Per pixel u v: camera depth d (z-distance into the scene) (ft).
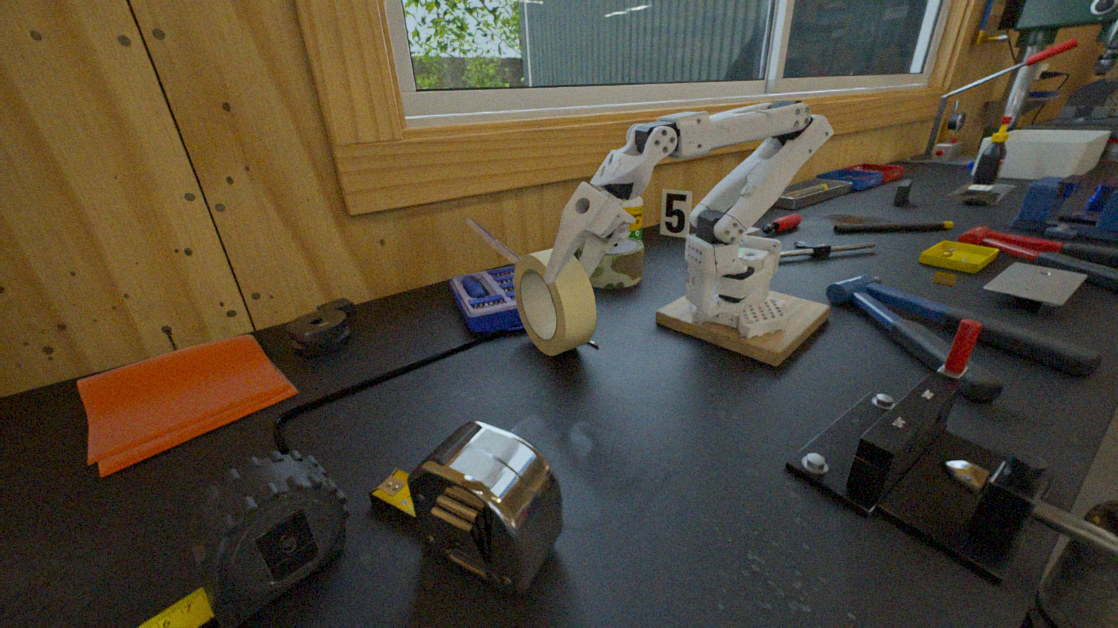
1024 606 0.803
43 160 1.454
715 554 0.910
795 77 3.949
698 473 1.103
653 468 1.123
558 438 1.236
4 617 0.862
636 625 0.796
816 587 0.844
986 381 1.280
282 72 1.731
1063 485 1.033
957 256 2.355
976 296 1.933
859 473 0.992
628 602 0.832
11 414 1.448
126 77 1.500
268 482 0.834
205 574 0.804
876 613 0.799
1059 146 3.779
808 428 1.232
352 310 1.911
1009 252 2.299
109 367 1.714
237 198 1.774
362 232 2.088
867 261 2.363
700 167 3.345
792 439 1.197
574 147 2.554
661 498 1.040
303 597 0.867
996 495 0.857
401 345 1.748
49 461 1.243
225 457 1.225
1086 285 1.987
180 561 0.949
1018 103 5.699
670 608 0.819
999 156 3.715
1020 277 1.950
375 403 1.416
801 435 1.209
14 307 1.522
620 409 1.338
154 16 1.493
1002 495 0.849
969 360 1.370
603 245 1.452
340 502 0.905
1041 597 3.277
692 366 1.531
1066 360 1.402
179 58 1.558
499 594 0.855
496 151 2.283
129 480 1.164
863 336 1.667
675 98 3.291
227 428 1.336
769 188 1.383
